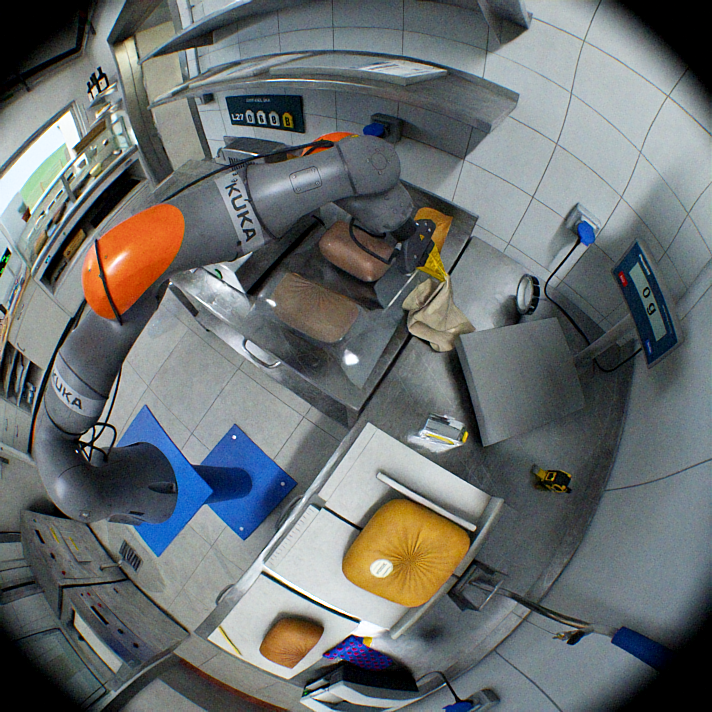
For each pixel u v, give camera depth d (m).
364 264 0.702
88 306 1.816
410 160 0.733
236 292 0.763
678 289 0.335
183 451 1.452
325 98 0.645
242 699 0.562
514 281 0.775
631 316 0.398
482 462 0.610
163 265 0.319
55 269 1.456
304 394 1.365
